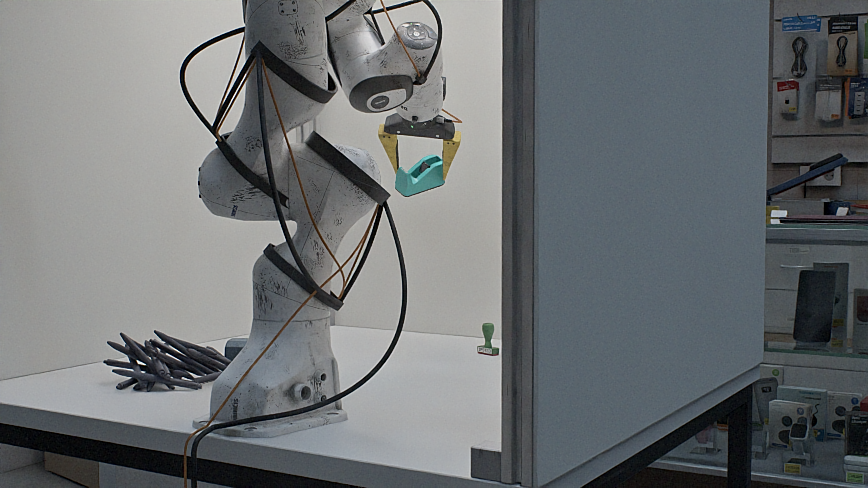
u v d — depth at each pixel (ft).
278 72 4.661
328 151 4.934
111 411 5.190
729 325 5.915
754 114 6.220
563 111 3.974
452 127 6.537
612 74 4.367
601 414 4.378
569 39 4.000
